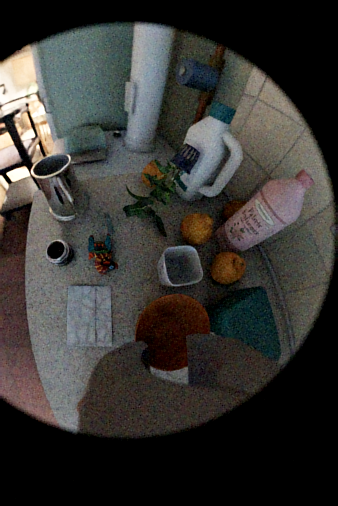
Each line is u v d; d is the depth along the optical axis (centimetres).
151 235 28.5
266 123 16.6
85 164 46.4
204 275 24.5
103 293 22.0
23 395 45.0
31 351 70.0
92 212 30.6
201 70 17.0
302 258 15.7
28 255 24.4
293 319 15.4
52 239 26.7
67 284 22.5
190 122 42.3
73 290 21.6
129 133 48.0
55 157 22.7
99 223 29.2
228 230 23.5
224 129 17.6
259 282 23.4
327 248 9.5
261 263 26.0
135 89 31.4
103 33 20.6
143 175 32.4
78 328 18.5
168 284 19.3
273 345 10.5
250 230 18.3
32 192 126.5
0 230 114.4
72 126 60.1
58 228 28.1
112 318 20.2
